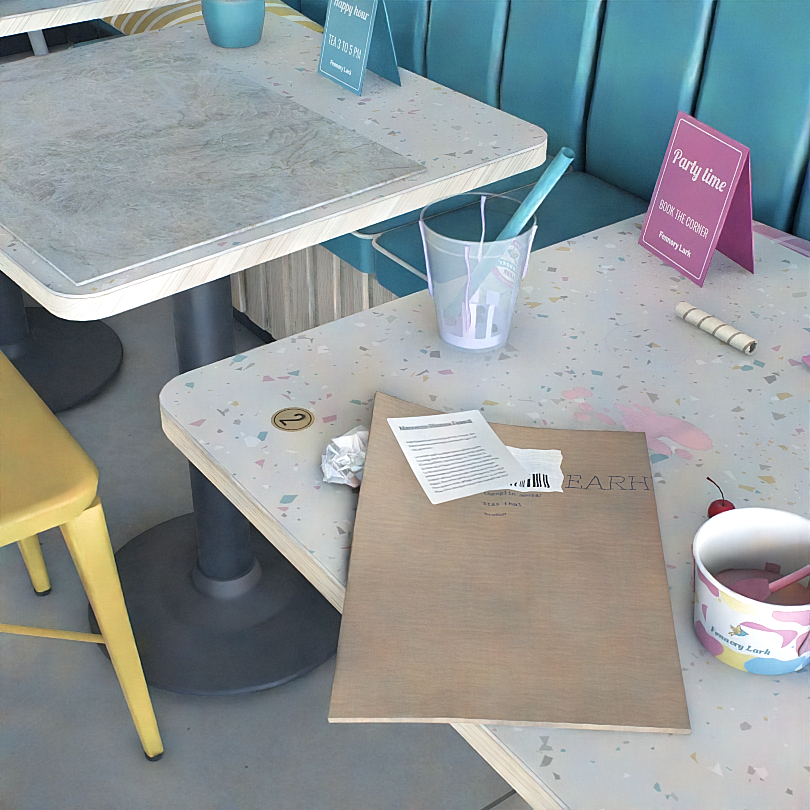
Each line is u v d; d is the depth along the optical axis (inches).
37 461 58.78
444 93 63.54
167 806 64.62
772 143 72.61
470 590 33.72
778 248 50.11
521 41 86.66
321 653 72.31
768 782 28.83
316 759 67.12
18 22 73.69
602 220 79.13
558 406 41.06
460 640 32.20
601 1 80.96
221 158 56.58
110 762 66.89
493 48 89.19
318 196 53.44
